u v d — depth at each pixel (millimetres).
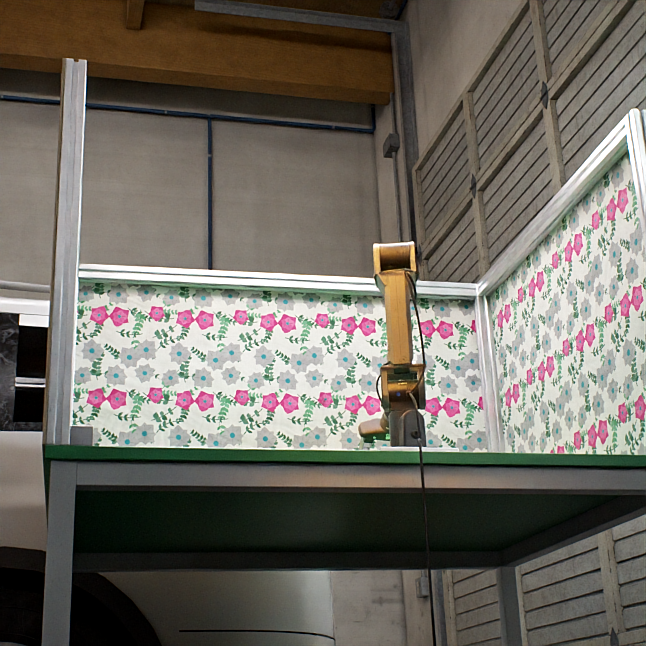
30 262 7139
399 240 7308
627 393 2474
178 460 1932
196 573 3003
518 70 5491
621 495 2373
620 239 2537
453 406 3219
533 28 5271
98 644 2885
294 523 2534
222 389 3087
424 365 2140
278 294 3227
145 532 2568
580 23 4850
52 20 7223
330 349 3200
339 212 7811
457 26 6491
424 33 7088
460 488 2035
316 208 7778
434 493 2279
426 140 6941
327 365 3180
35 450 3050
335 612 6798
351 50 7701
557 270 2865
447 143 6454
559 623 4775
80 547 2725
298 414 3108
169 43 7371
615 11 4488
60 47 7165
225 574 3029
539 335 2960
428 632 6457
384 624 6844
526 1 5371
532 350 3001
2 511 2927
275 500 2284
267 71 7475
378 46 7768
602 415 2587
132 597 2934
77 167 2089
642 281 2429
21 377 4181
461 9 6439
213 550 2843
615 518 2394
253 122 7907
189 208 7545
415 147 7093
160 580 2970
